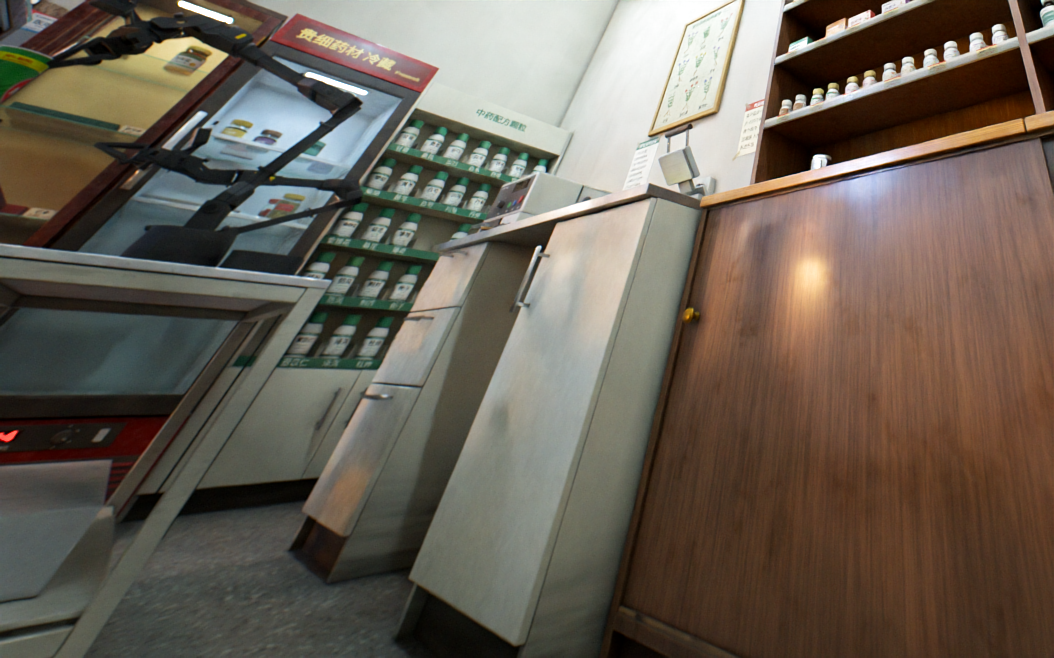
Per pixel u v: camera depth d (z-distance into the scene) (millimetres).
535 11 3573
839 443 776
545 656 776
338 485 1366
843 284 928
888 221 944
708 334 1059
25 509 753
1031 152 848
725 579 767
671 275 1183
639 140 2599
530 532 859
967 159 915
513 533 882
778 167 1575
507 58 3298
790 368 898
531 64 3416
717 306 1088
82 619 679
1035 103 1056
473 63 3116
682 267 1215
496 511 938
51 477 955
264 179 1092
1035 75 1094
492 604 823
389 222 2358
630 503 946
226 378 1794
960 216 862
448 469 1404
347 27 2664
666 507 895
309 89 1186
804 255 1021
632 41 3479
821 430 804
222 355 1363
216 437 812
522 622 770
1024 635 547
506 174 2953
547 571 814
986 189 860
